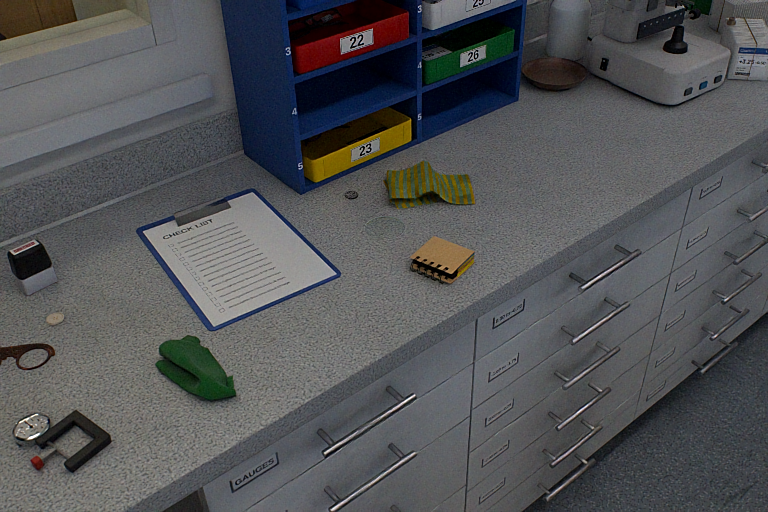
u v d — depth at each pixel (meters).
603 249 1.414
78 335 1.124
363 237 1.298
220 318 1.138
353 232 1.311
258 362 1.070
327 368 1.057
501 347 1.340
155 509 0.919
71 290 1.207
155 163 1.427
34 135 1.253
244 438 0.964
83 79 1.288
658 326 1.768
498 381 1.392
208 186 1.442
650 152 1.496
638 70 1.654
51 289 1.211
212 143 1.486
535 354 1.436
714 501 1.907
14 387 1.045
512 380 1.425
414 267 1.222
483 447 1.478
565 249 1.262
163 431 0.977
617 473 1.981
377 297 1.173
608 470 1.989
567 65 1.796
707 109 1.632
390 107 1.565
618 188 1.397
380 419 1.119
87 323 1.144
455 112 1.626
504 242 1.276
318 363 1.065
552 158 1.488
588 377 1.646
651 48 1.685
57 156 1.321
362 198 1.394
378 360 1.070
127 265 1.255
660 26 1.680
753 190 1.753
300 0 1.210
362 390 1.132
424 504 1.431
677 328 1.854
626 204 1.355
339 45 1.302
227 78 1.463
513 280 1.202
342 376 1.044
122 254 1.279
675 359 1.949
